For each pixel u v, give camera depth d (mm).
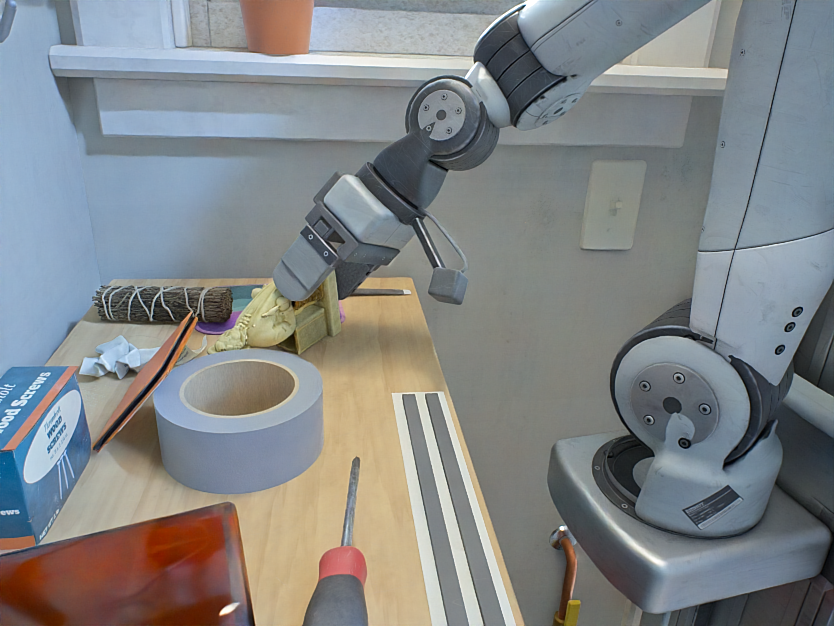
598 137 777
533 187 810
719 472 478
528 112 516
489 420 943
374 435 506
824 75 382
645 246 861
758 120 405
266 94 713
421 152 533
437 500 432
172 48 699
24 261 595
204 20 732
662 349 478
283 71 680
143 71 664
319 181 775
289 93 716
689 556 483
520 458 977
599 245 846
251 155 754
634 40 467
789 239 415
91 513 416
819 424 520
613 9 450
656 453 503
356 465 457
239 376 509
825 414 519
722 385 456
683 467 483
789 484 557
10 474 364
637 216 837
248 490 439
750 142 411
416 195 551
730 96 420
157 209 766
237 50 708
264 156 756
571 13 467
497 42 512
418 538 406
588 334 905
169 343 510
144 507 423
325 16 744
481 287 856
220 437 420
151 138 733
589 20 461
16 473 365
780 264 419
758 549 495
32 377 427
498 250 838
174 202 765
